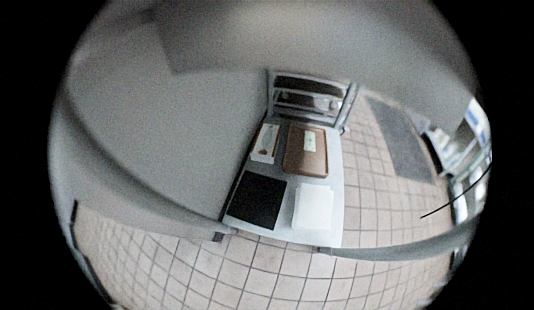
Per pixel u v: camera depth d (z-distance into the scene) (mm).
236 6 79
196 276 453
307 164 653
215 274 481
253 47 119
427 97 78
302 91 874
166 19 82
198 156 371
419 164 857
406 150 996
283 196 583
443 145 697
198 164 377
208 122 387
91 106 56
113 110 101
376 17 51
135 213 156
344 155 968
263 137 728
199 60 140
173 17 82
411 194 693
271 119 920
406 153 969
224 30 104
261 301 392
